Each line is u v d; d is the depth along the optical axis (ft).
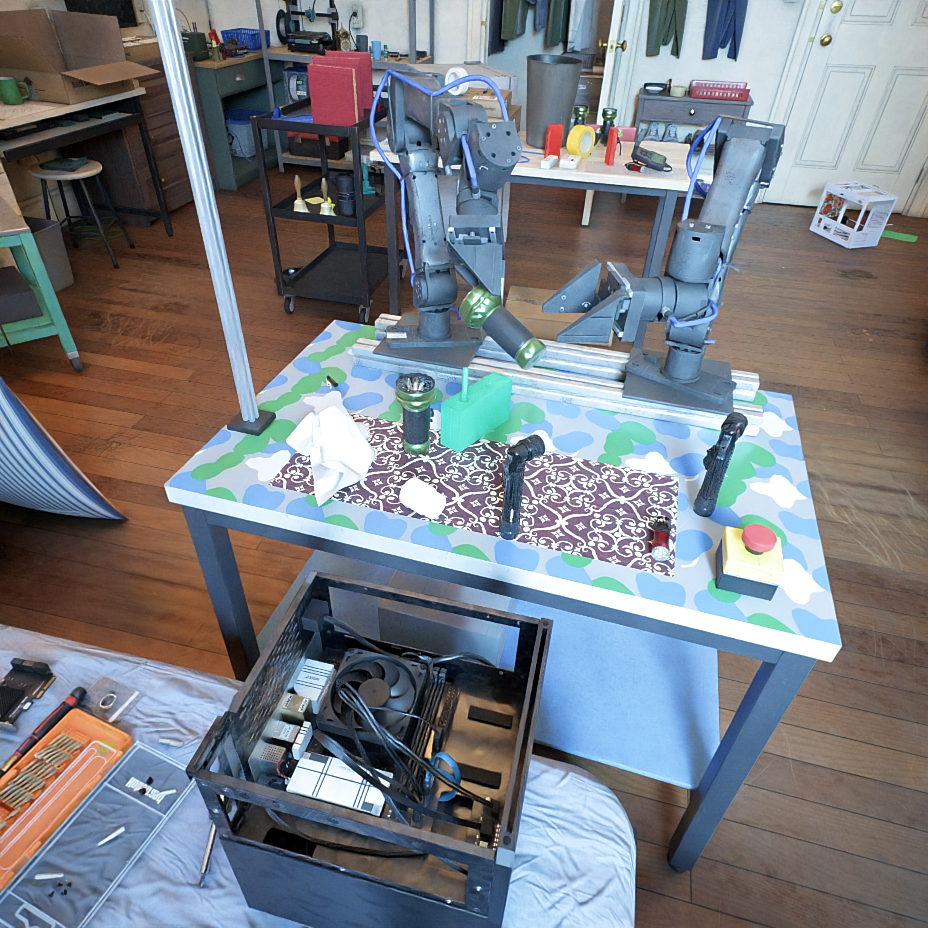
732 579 2.761
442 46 15.054
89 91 10.036
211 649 5.283
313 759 2.172
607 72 12.058
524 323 9.586
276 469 3.364
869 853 4.258
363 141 16.689
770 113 14.316
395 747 2.133
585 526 3.097
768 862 4.188
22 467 5.410
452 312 10.337
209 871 2.425
